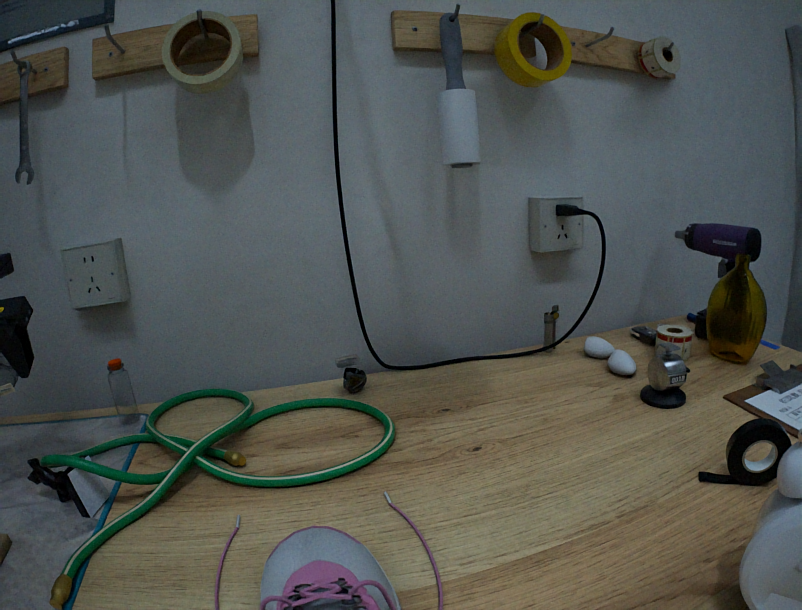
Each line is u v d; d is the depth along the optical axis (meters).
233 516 0.375
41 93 0.480
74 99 0.502
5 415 0.562
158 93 0.537
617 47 0.677
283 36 0.564
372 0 0.581
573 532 0.332
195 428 0.537
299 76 0.584
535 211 0.700
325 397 0.617
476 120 0.586
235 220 0.608
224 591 0.286
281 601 0.190
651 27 0.705
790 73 0.837
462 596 0.282
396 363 0.720
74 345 0.578
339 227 0.649
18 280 0.532
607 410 0.520
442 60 0.629
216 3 0.526
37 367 0.566
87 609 0.245
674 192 0.796
